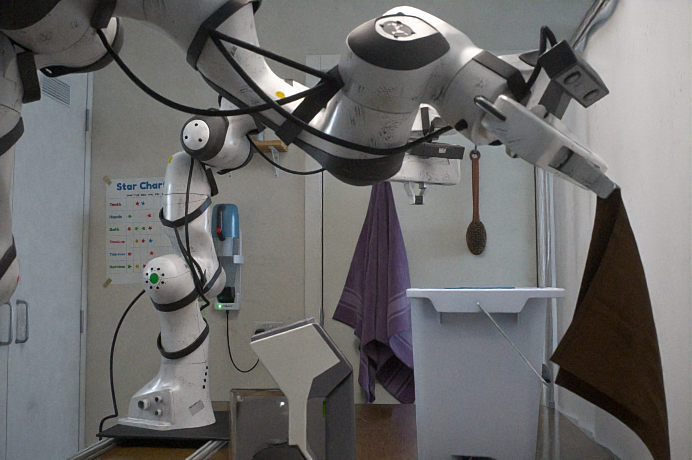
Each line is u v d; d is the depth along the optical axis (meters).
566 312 1.802
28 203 2.293
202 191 1.590
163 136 2.742
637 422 0.667
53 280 2.456
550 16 2.648
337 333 2.629
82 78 2.693
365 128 0.704
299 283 2.652
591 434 2.511
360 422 1.714
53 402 2.443
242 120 1.548
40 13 0.698
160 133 2.744
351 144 0.706
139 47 2.779
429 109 1.420
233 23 0.732
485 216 2.616
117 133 2.759
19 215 2.237
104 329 2.703
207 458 1.345
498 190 2.619
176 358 1.536
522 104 0.704
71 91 2.601
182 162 1.581
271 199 2.686
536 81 0.733
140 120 2.755
